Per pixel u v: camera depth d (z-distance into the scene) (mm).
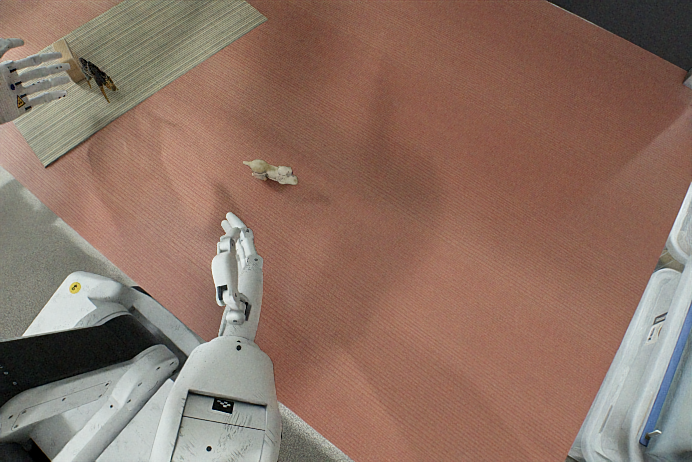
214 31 799
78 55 779
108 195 668
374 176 681
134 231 645
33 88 661
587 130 716
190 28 803
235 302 403
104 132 715
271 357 574
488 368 568
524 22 813
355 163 690
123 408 879
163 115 727
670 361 913
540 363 570
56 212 657
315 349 578
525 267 623
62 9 833
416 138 708
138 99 738
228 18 812
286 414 1273
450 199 665
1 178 1586
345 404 552
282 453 1232
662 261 1355
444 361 572
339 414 547
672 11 709
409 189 672
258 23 806
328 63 771
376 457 527
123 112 727
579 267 622
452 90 747
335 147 701
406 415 546
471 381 562
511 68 768
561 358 573
